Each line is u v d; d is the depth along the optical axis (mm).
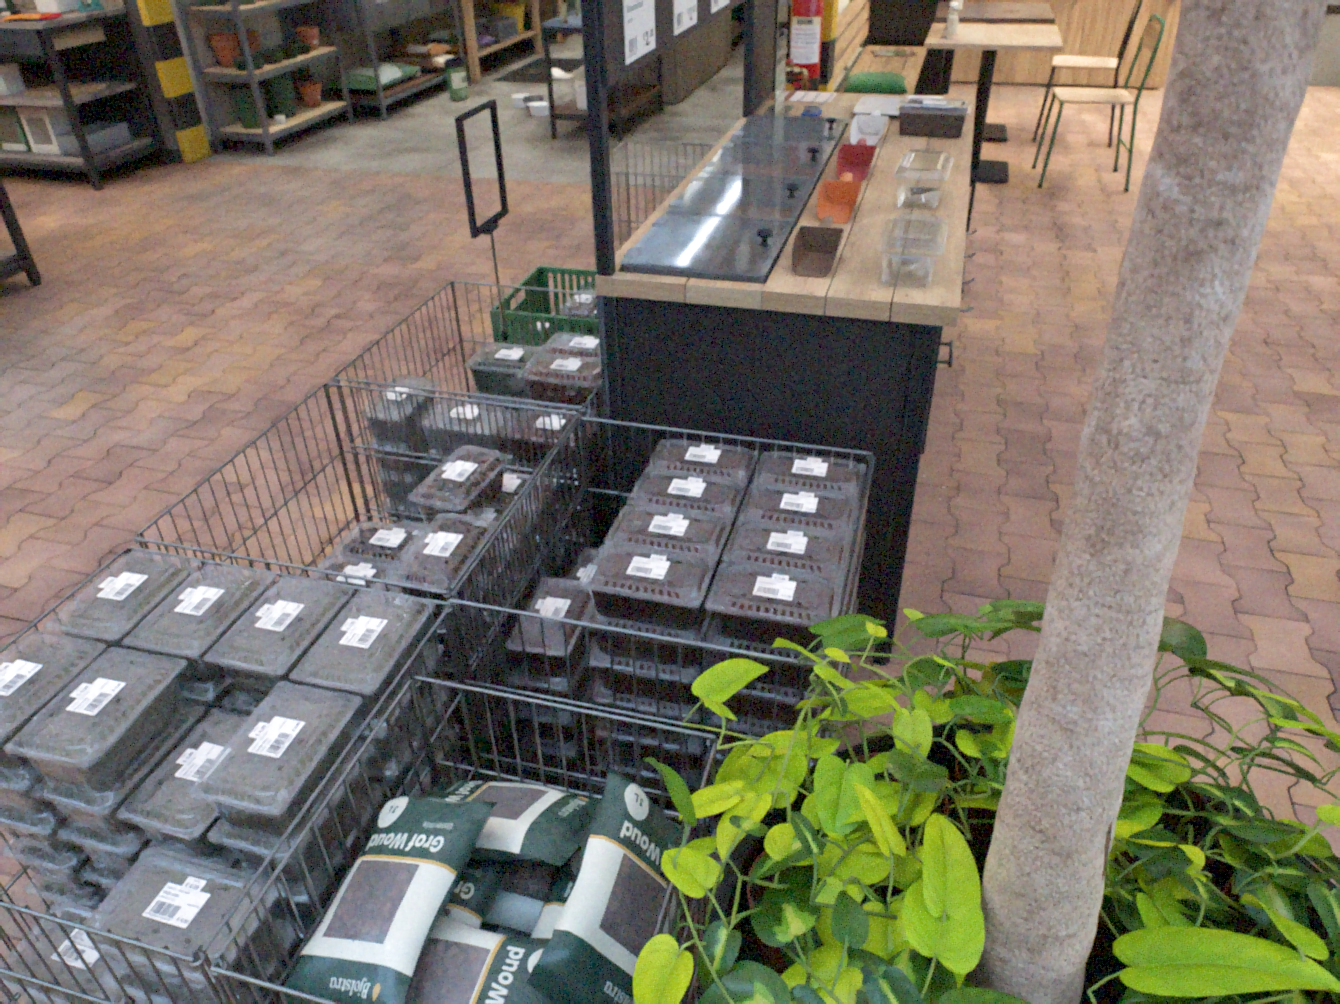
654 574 1576
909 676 1264
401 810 1267
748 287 1839
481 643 1564
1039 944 922
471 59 8031
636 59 1829
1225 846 1032
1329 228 4694
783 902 998
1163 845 1033
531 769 1905
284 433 3224
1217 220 581
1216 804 1169
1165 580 730
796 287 1834
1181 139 570
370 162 6071
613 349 1984
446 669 1643
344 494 2907
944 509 2778
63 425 3301
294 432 3228
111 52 5841
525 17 9589
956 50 7573
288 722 1281
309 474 3006
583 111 6394
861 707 1182
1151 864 1016
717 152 2664
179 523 2797
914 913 923
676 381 1992
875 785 1085
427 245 4753
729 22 8451
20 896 1795
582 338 2347
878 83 5218
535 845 1240
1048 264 4370
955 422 3194
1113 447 681
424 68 7748
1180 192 582
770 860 1006
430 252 4669
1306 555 2567
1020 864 892
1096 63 5922
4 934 1155
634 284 1891
